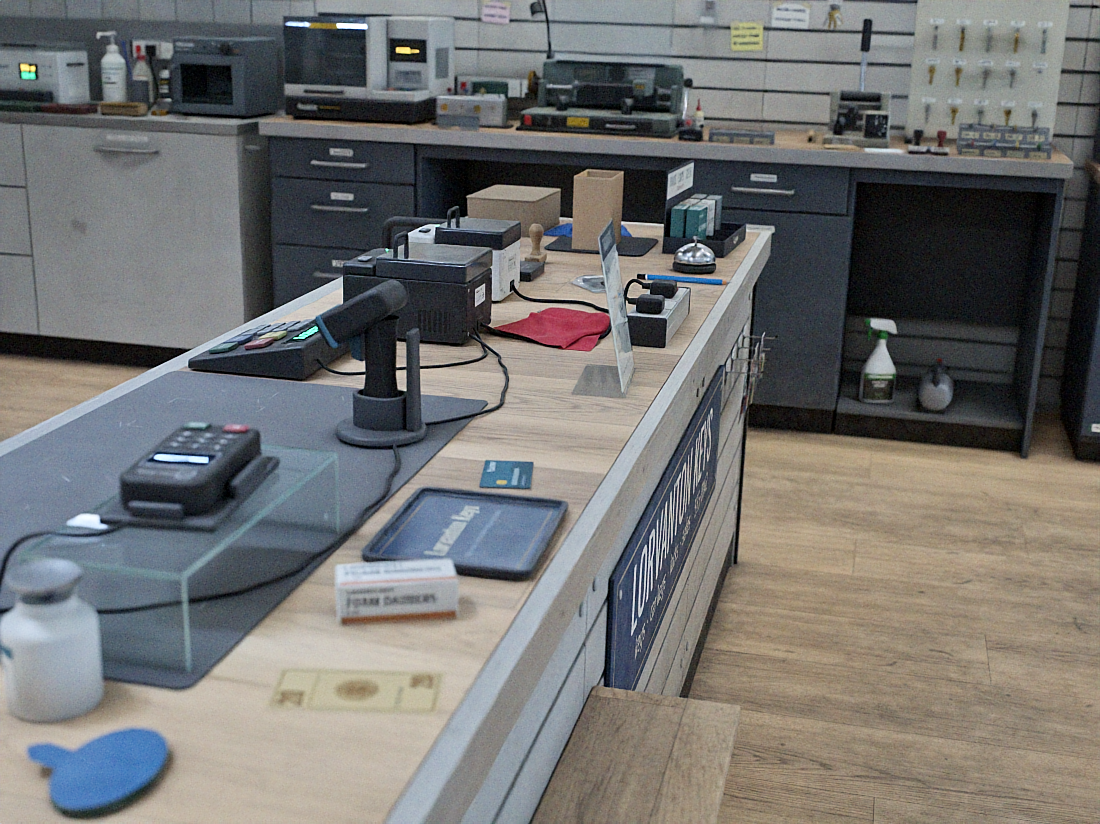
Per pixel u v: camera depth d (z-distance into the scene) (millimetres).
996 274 4571
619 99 4467
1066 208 4508
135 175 4656
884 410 4312
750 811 2347
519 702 1105
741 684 2780
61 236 4790
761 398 4333
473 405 1737
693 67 4663
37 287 4870
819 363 4258
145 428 1611
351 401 1739
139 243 4725
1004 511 3772
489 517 1361
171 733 965
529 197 2969
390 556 1247
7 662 966
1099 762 2531
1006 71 4216
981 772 2487
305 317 2184
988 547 3519
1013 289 4572
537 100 4821
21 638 954
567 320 2161
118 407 1688
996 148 4012
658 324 2046
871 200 4599
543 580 1233
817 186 4108
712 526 2809
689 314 2280
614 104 4478
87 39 5154
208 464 1124
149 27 5082
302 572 1229
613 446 1604
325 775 919
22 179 4763
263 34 4986
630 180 4773
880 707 2706
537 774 1369
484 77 4828
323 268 4563
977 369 4734
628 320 2055
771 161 4102
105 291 4810
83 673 978
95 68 5180
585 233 2796
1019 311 4587
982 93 4250
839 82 4565
